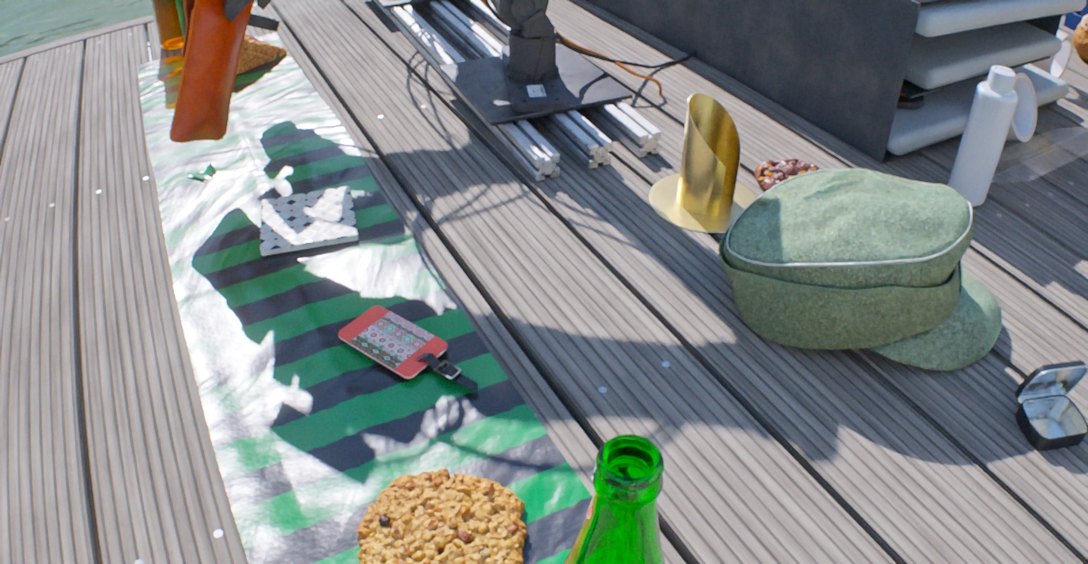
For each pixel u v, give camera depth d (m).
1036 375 0.565
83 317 0.671
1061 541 0.500
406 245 0.770
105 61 1.197
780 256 0.626
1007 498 0.528
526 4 0.915
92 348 0.638
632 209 0.835
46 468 0.526
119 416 0.576
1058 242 0.807
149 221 0.802
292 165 0.900
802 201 0.652
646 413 0.602
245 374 0.622
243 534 0.497
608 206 0.839
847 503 0.534
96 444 0.550
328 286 0.717
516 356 0.650
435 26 1.286
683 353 0.657
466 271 0.760
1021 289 0.735
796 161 0.915
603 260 0.771
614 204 0.842
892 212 0.614
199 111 0.777
